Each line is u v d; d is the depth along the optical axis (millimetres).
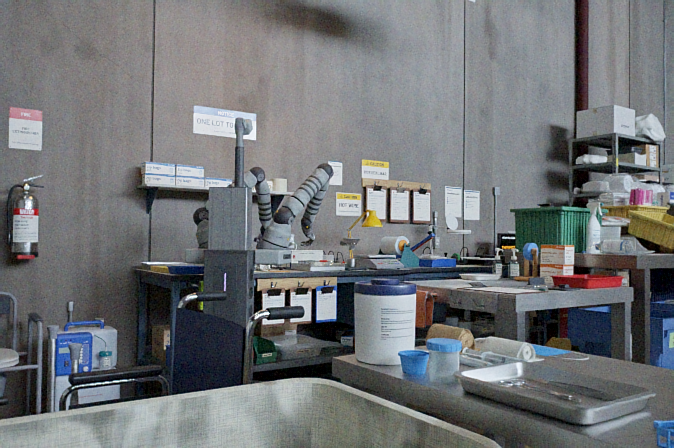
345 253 4967
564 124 6740
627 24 7531
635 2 7648
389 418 967
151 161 4059
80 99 3793
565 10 6780
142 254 4004
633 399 831
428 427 889
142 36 4024
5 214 3543
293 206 3226
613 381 935
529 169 6371
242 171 3188
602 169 6503
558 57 6692
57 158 3711
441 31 5644
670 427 796
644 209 3962
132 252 3966
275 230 3181
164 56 4109
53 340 2141
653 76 7882
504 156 6140
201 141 4254
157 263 3980
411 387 1038
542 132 6508
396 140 5304
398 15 5338
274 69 4603
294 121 4700
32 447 874
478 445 804
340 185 4947
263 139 4540
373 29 5171
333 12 4930
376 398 1006
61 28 3734
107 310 3870
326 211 4863
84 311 3789
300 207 3250
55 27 3714
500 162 6103
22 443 867
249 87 4478
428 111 5533
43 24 3675
